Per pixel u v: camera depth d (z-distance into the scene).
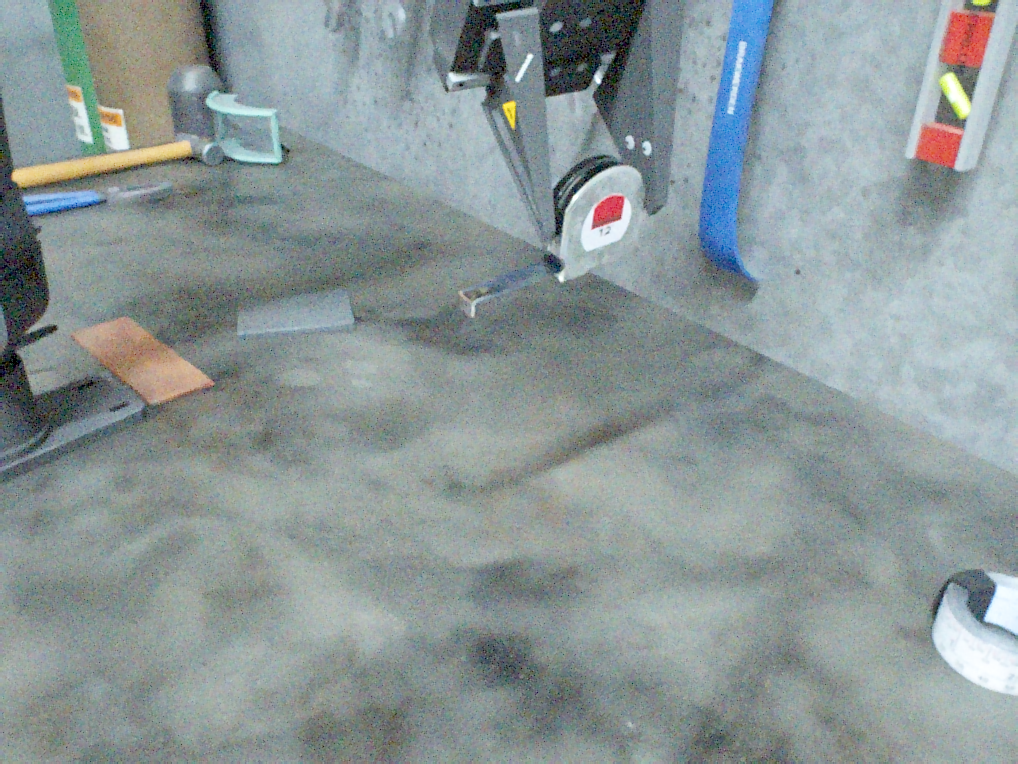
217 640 0.458
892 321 0.716
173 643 0.456
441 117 1.156
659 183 0.423
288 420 0.644
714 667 0.447
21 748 0.400
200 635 0.461
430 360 0.727
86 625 0.466
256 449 0.611
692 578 0.503
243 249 0.937
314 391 0.681
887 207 0.690
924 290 0.686
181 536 0.530
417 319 0.794
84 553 0.515
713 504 0.563
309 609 0.478
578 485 0.579
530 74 0.374
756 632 0.468
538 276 0.421
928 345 0.696
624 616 0.477
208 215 1.028
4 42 1.788
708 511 0.557
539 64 0.374
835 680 0.440
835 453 0.616
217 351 0.736
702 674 0.443
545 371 0.713
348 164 1.218
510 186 1.079
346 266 0.899
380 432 0.632
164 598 0.484
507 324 0.787
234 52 1.652
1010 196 0.614
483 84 0.424
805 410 0.665
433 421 0.645
